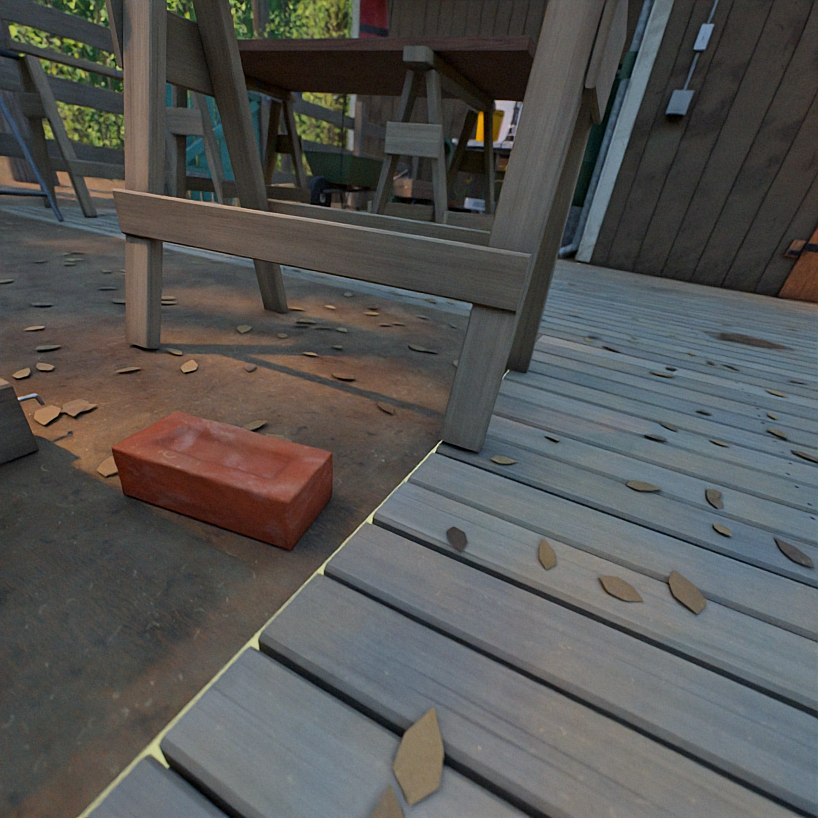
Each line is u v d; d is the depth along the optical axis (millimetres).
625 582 439
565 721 315
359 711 324
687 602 424
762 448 767
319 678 330
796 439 821
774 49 2407
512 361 957
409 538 483
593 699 335
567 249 3394
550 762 290
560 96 484
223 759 272
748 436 806
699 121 2670
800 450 778
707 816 273
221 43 782
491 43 1368
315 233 616
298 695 311
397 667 338
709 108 2626
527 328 890
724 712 334
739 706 340
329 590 395
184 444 472
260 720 294
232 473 422
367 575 415
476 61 1501
